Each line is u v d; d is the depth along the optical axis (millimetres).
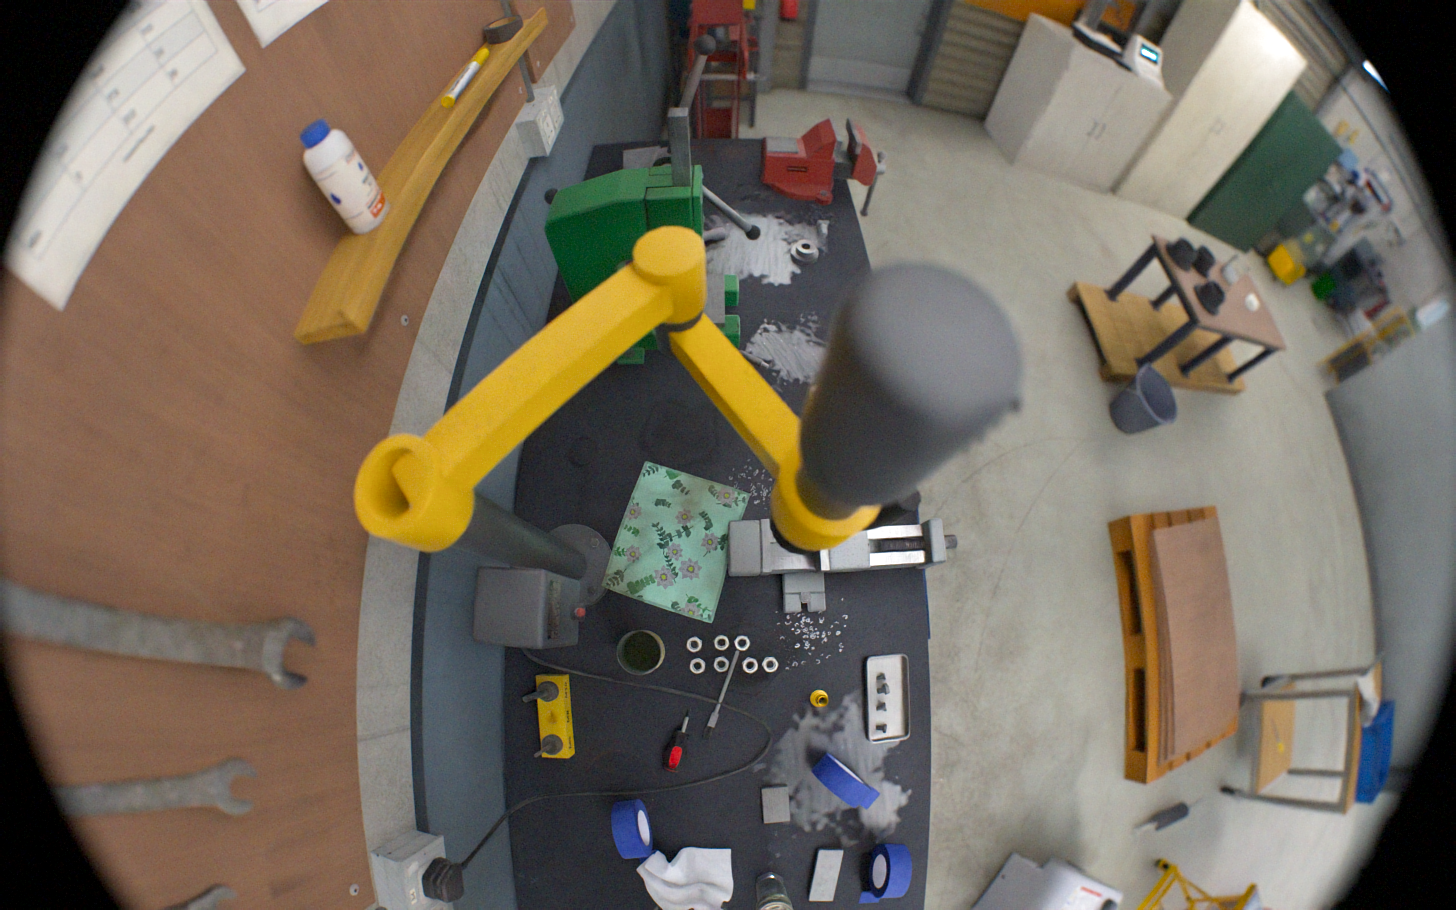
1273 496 1710
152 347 128
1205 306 1385
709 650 675
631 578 708
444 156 329
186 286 146
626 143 1099
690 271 347
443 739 458
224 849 114
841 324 172
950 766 1348
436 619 492
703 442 791
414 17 282
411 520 273
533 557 500
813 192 994
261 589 219
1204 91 1433
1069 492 1711
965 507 1686
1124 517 1554
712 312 808
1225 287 1486
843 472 229
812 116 2596
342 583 311
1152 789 1220
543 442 787
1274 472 1769
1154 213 2575
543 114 650
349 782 262
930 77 2524
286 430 254
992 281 2103
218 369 184
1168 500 1700
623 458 779
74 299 66
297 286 249
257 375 221
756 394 402
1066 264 2203
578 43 847
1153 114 1752
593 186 580
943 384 153
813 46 2510
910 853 553
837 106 2669
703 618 690
